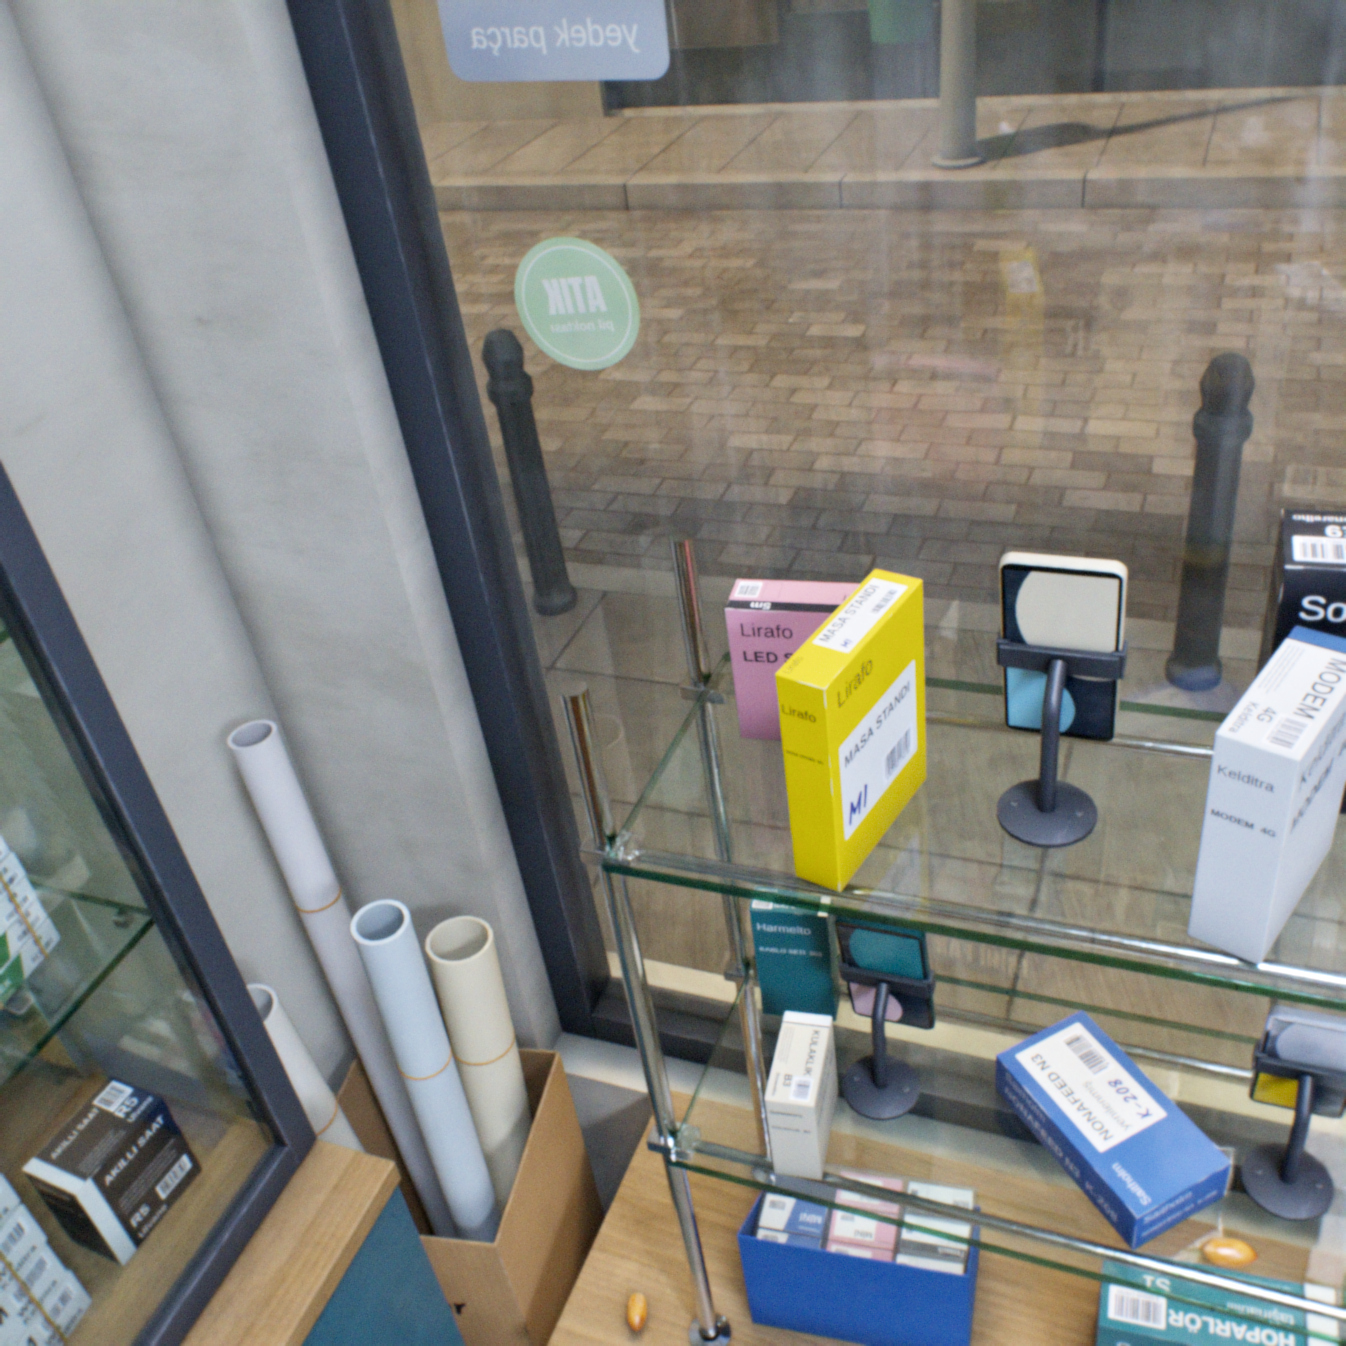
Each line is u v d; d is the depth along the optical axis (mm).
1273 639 835
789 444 4018
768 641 975
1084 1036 1144
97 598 1214
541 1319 1536
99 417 1191
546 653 3271
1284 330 4245
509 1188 1613
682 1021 1674
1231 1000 2208
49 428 1143
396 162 1106
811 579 3398
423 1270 1213
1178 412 3884
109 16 1029
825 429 4066
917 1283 1259
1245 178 5088
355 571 1294
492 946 1434
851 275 5084
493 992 1451
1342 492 3428
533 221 6118
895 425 4031
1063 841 901
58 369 1144
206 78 1031
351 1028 1498
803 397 4269
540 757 1482
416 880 1563
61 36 1056
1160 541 3347
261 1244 1085
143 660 1276
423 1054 1267
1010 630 881
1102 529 3424
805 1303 1334
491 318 5173
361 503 1238
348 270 1144
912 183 5545
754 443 4050
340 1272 1075
